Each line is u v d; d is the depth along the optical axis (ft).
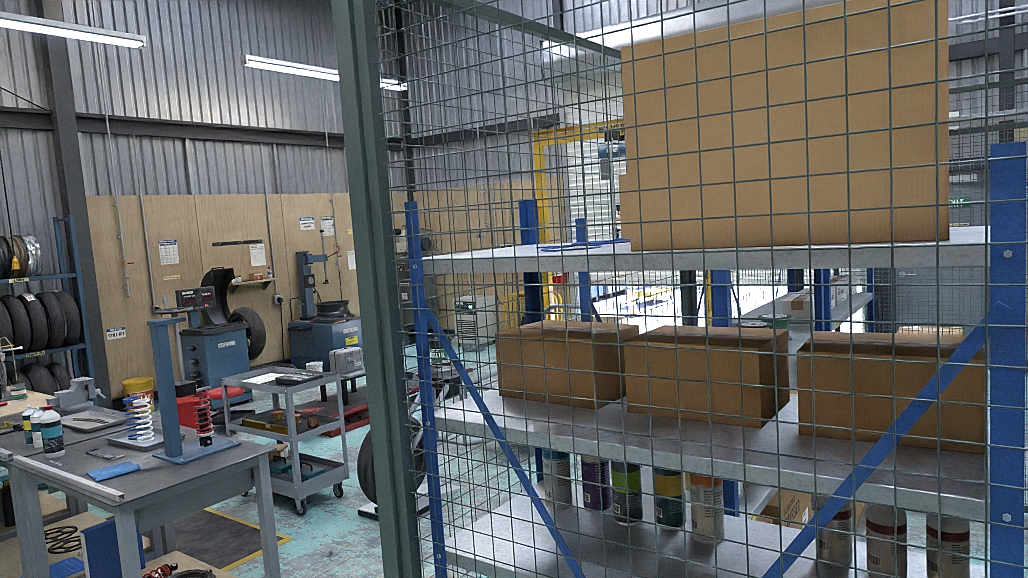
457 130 34.762
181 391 9.856
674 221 3.679
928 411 3.556
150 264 25.851
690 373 4.289
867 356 3.681
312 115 32.175
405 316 34.771
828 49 3.194
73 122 23.413
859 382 3.718
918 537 12.103
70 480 9.141
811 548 4.580
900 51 3.045
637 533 4.961
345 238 33.436
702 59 3.501
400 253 34.899
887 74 3.082
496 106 33.175
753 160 3.429
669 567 4.459
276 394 16.951
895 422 2.960
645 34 26.488
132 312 25.326
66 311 21.992
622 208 7.204
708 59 3.485
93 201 24.236
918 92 3.028
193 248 27.211
